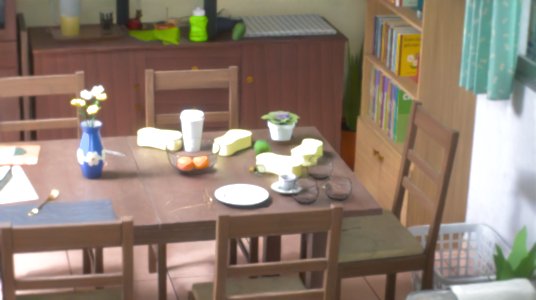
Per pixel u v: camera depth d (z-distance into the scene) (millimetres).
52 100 6042
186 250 5730
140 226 4116
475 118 5592
